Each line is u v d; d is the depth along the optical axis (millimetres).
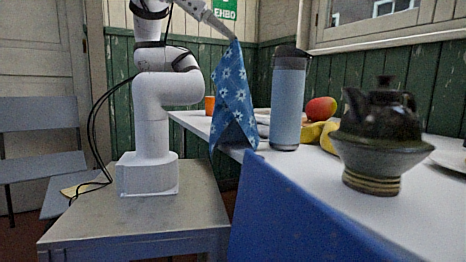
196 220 453
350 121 367
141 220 448
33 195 1599
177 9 1560
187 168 723
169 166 556
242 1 1753
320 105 966
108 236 401
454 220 301
